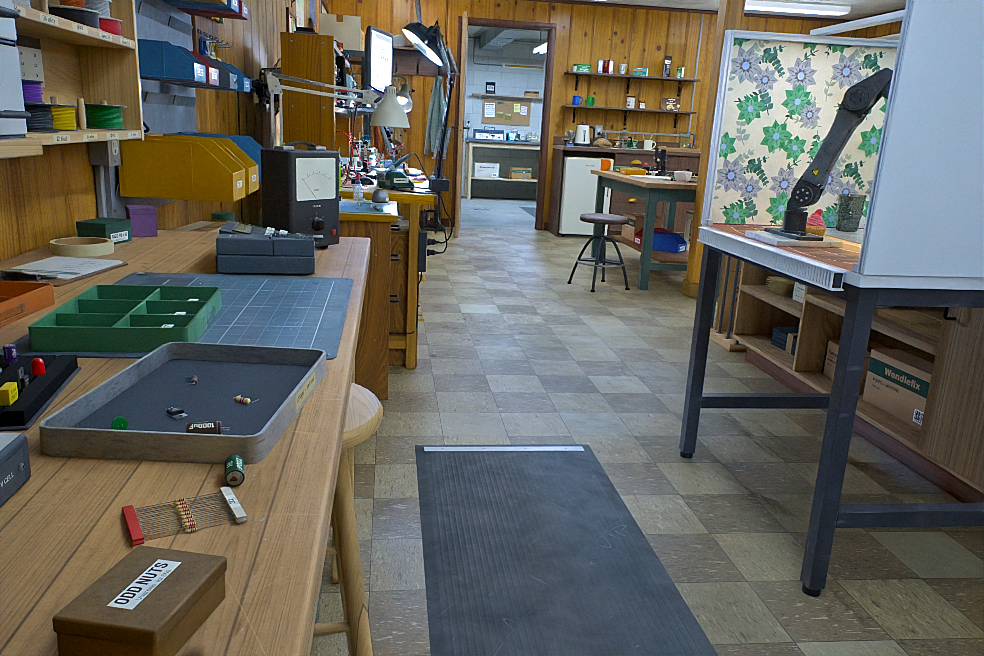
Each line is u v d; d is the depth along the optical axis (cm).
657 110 800.2
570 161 768.2
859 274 166.8
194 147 169.9
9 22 91.2
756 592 187.5
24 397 63.1
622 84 810.0
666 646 165.0
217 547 45.8
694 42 808.8
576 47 794.5
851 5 735.3
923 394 265.9
